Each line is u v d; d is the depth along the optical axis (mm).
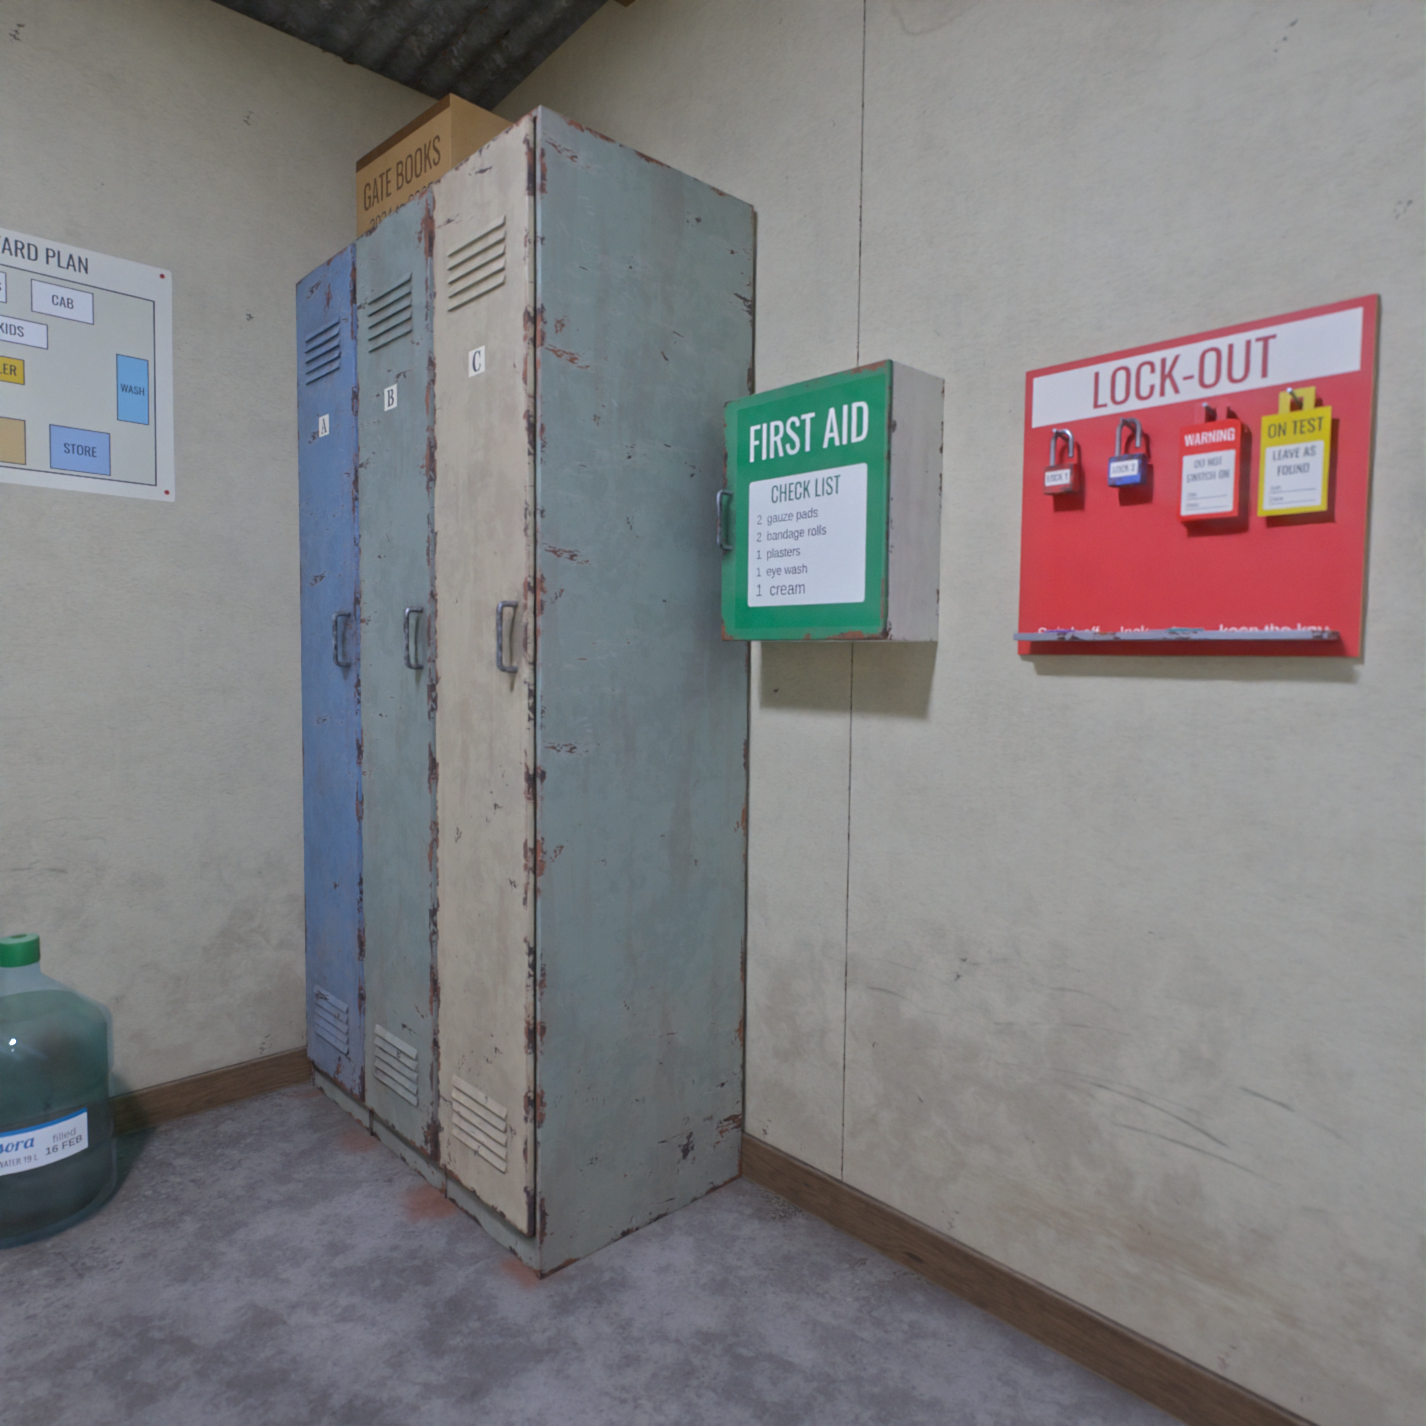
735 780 1767
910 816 1542
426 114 1880
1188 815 1232
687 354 1636
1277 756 1155
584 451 1501
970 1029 1474
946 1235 1513
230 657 2067
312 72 2122
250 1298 1473
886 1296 1494
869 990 1613
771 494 1544
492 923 1565
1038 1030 1392
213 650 2043
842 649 1631
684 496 1647
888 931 1580
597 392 1512
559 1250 1545
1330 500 1096
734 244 1697
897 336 1530
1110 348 1284
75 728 1880
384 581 1811
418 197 1666
